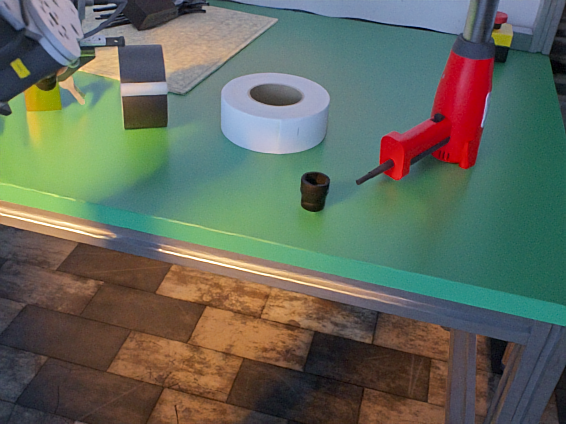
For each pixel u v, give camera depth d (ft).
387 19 4.508
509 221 2.599
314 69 3.767
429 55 4.060
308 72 3.725
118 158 2.822
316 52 3.990
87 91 3.352
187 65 3.674
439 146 2.840
